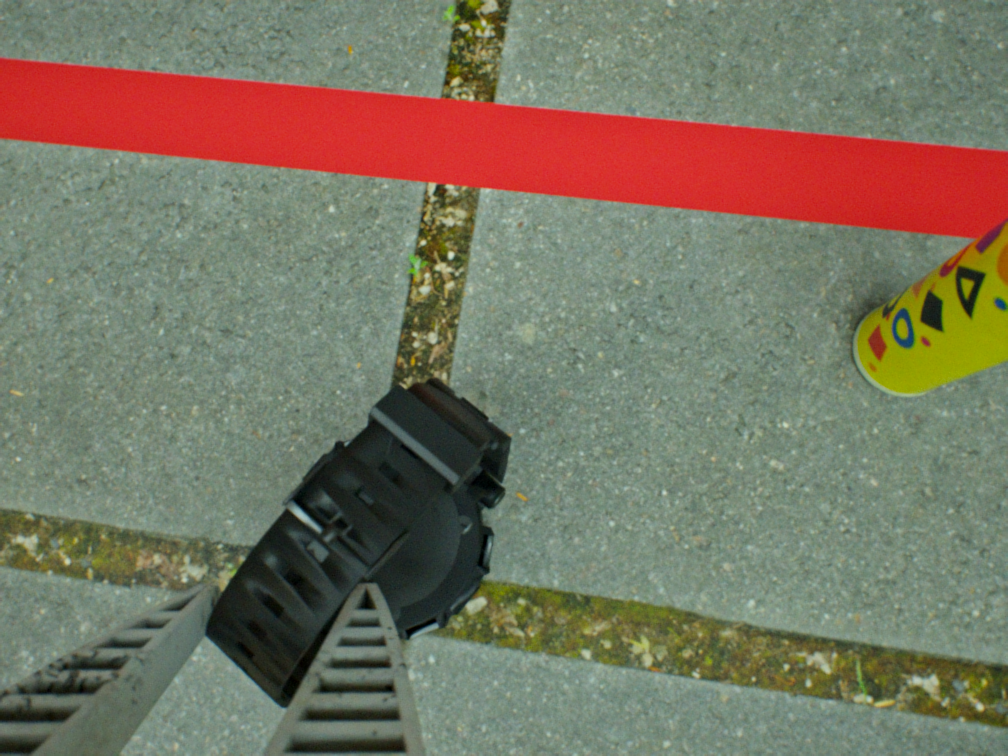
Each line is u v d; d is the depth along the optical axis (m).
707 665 0.197
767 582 0.201
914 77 0.228
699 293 0.218
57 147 0.241
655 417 0.211
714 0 0.237
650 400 0.213
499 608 0.203
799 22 0.234
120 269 0.231
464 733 0.198
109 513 0.215
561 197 0.227
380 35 0.242
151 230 0.233
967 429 0.206
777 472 0.206
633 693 0.197
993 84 0.226
